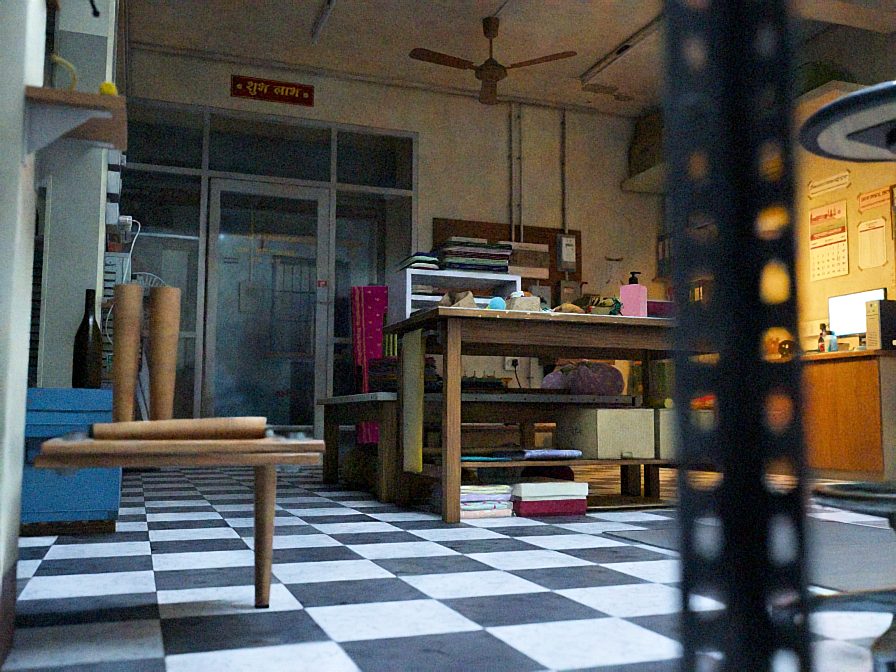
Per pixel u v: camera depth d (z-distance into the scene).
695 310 0.355
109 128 1.311
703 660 1.233
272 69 6.478
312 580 1.834
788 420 0.336
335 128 6.610
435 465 3.078
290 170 7.083
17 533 1.296
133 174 6.919
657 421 3.282
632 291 3.206
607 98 7.122
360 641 1.331
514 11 5.614
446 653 1.265
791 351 0.336
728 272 0.362
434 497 3.220
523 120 7.179
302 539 2.462
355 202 7.606
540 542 2.421
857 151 1.372
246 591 1.714
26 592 1.697
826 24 5.780
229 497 3.777
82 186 3.438
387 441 3.572
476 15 5.672
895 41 5.313
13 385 1.191
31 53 1.241
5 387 1.160
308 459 1.322
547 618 1.491
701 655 0.341
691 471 0.347
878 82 5.425
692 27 0.367
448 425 2.898
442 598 1.657
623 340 3.177
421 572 1.936
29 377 3.563
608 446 3.182
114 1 3.562
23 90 1.202
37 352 3.581
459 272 3.373
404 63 6.440
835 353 5.016
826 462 5.088
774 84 0.350
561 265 7.146
